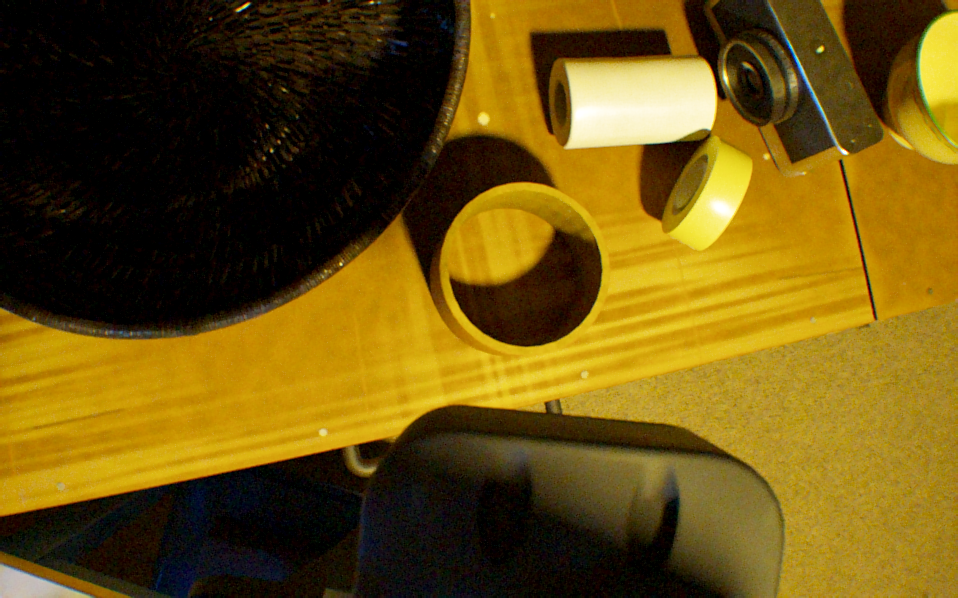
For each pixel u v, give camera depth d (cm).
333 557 20.2
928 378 127.0
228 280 41.1
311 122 42.2
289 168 41.9
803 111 40.7
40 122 40.3
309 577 19.2
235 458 41.1
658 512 9.2
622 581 9.0
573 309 42.7
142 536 110.3
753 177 45.5
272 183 41.8
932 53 45.4
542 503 9.1
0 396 39.7
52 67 40.6
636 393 120.4
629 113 40.4
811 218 45.9
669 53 45.3
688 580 9.0
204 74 41.6
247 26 42.0
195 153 41.3
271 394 41.5
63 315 33.3
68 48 40.8
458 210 43.3
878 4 47.4
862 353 125.5
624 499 9.0
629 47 45.0
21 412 39.8
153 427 40.7
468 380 42.9
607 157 44.5
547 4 44.6
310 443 41.7
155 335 33.8
